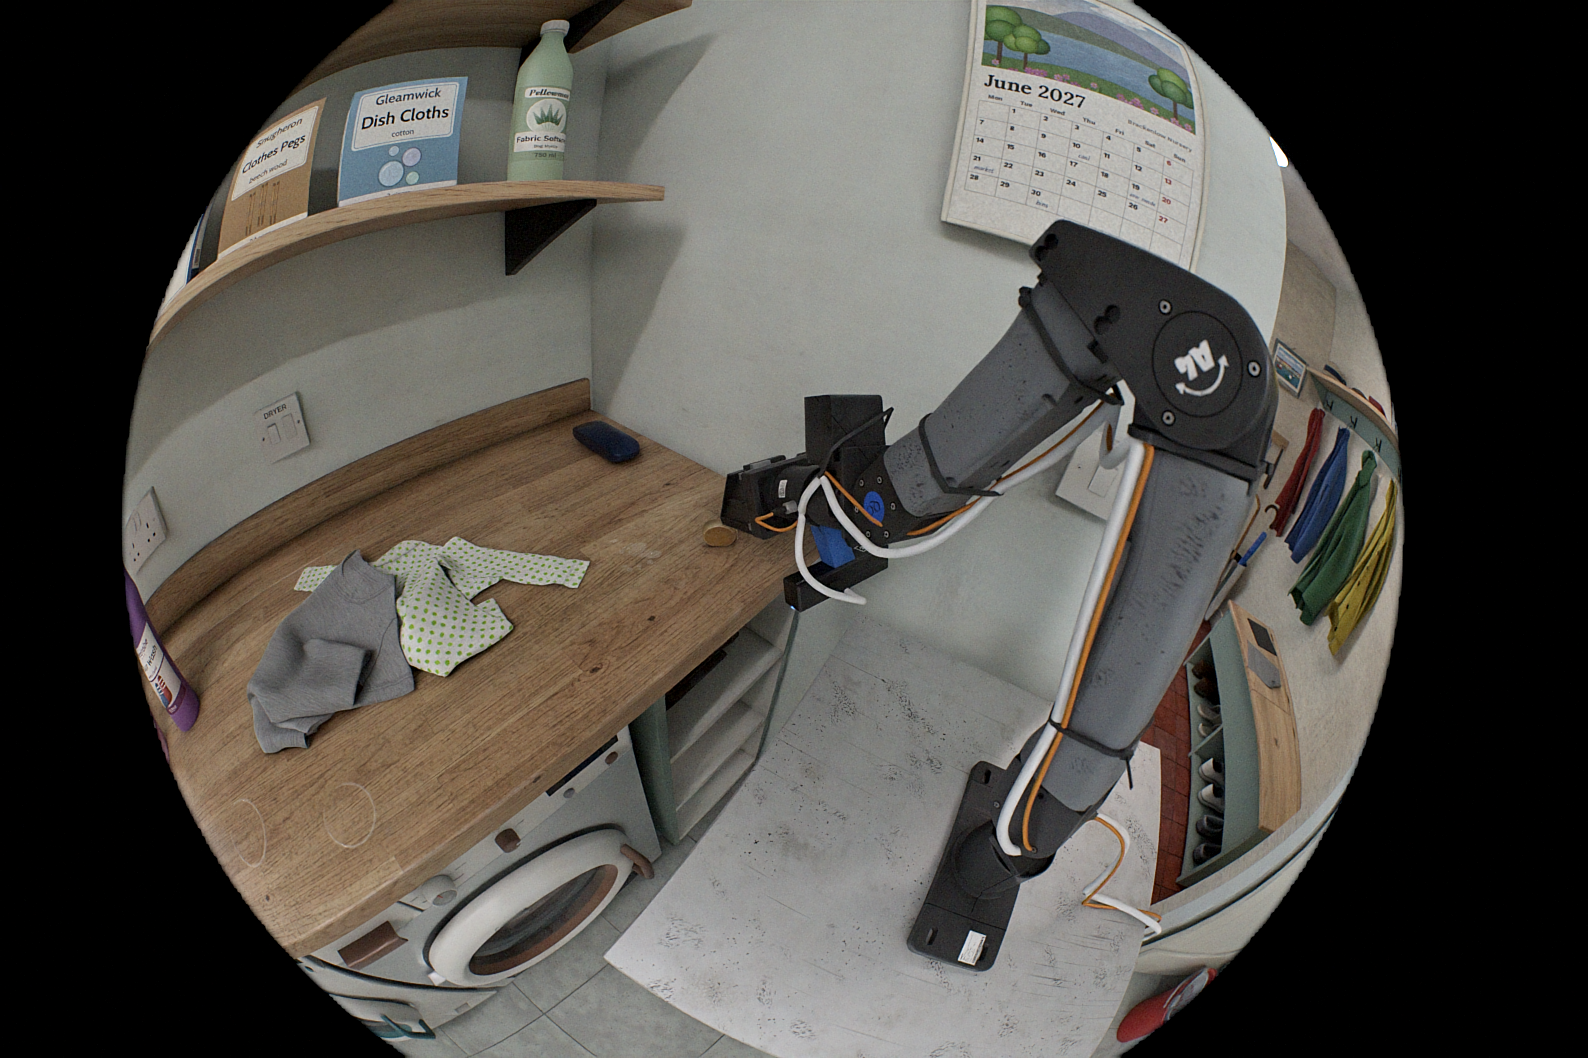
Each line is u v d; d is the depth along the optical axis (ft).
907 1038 0.518
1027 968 0.630
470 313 2.037
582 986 2.070
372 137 0.737
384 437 1.919
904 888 0.865
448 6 0.505
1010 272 1.277
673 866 3.122
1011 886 0.757
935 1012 0.572
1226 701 3.704
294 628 1.114
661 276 2.222
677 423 2.642
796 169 1.532
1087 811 0.583
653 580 1.783
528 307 2.323
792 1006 0.609
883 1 0.891
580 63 1.558
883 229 1.472
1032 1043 0.412
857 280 1.638
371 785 0.867
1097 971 0.553
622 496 2.222
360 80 0.665
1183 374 0.364
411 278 1.646
